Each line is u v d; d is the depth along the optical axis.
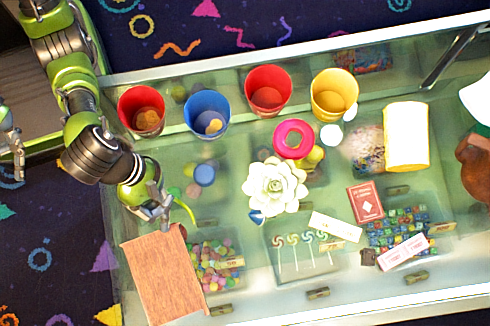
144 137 1.438
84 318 2.295
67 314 2.299
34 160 2.290
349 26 2.468
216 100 1.403
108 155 1.109
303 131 1.429
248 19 2.479
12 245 2.343
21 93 2.169
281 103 1.463
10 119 1.317
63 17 1.322
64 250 2.337
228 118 1.395
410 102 1.374
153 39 2.470
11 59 2.191
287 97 1.395
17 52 2.188
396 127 1.376
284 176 1.345
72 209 2.362
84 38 1.362
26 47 2.190
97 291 2.311
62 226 2.352
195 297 1.356
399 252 1.391
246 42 2.463
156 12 2.488
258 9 2.485
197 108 1.428
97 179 1.138
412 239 1.396
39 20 1.296
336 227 1.407
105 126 1.143
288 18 2.477
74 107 1.225
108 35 2.475
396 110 1.380
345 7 2.481
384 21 2.469
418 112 1.374
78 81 1.275
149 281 1.361
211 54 2.457
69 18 1.334
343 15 2.476
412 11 2.474
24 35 2.121
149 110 1.458
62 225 2.353
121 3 2.496
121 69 2.451
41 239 2.345
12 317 2.300
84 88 1.273
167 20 2.482
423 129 1.374
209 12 2.485
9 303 2.308
